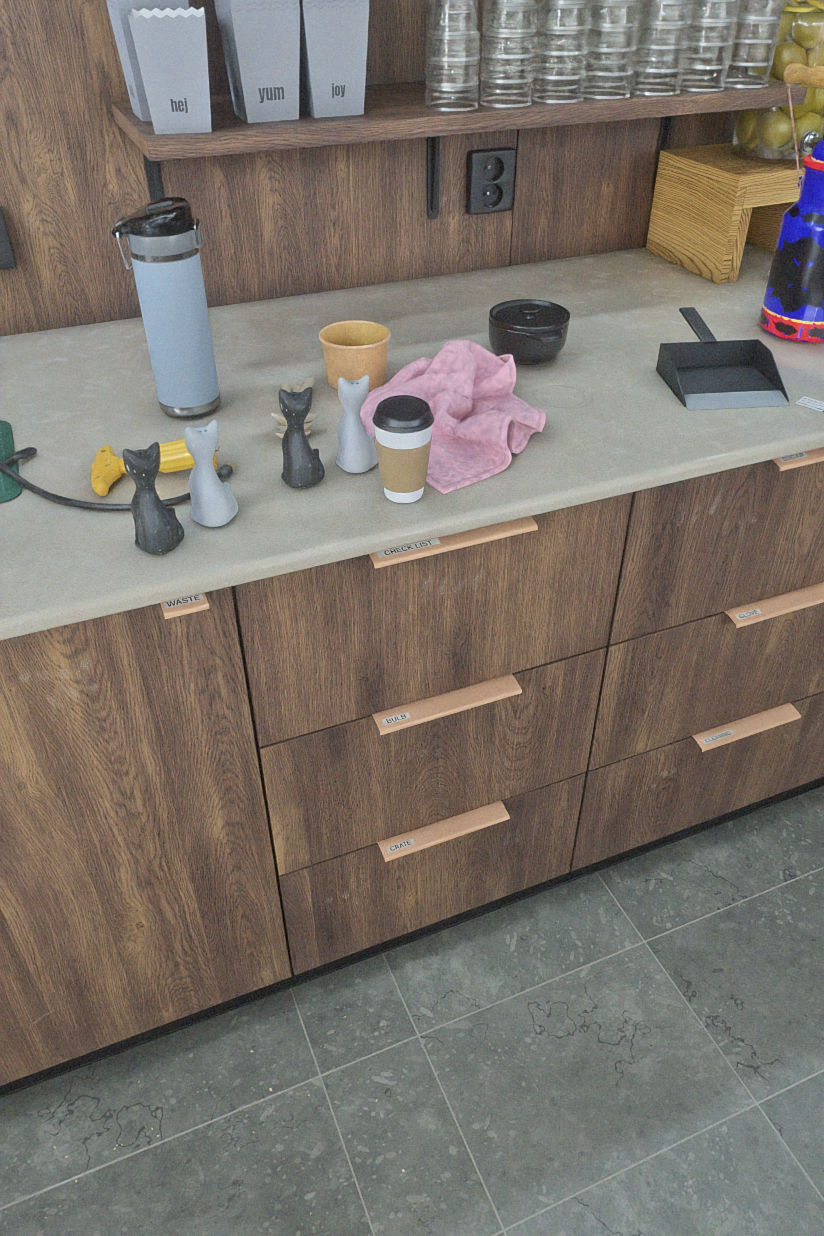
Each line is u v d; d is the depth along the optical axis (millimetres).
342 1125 1382
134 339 1413
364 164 1490
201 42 1068
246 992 1408
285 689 1079
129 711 1006
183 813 1130
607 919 1661
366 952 1589
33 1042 1273
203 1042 1483
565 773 1408
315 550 958
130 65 1145
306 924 1368
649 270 1674
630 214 1734
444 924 1637
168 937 1257
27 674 928
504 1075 1441
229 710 1063
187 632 976
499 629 1164
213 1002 1389
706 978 1570
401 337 1419
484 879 1491
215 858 1202
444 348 1220
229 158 1406
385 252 1588
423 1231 1272
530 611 1168
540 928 1647
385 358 1260
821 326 1374
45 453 1122
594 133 1613
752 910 1676
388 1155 1349
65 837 1076
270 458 1112
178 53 1071
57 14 1223
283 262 1529
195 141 1119
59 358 1354
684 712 1441
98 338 1416
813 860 1763
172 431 1168
